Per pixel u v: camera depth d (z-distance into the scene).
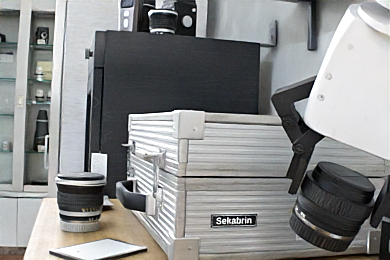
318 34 0.992
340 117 0.351
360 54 0.323
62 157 1.562
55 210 0.840
